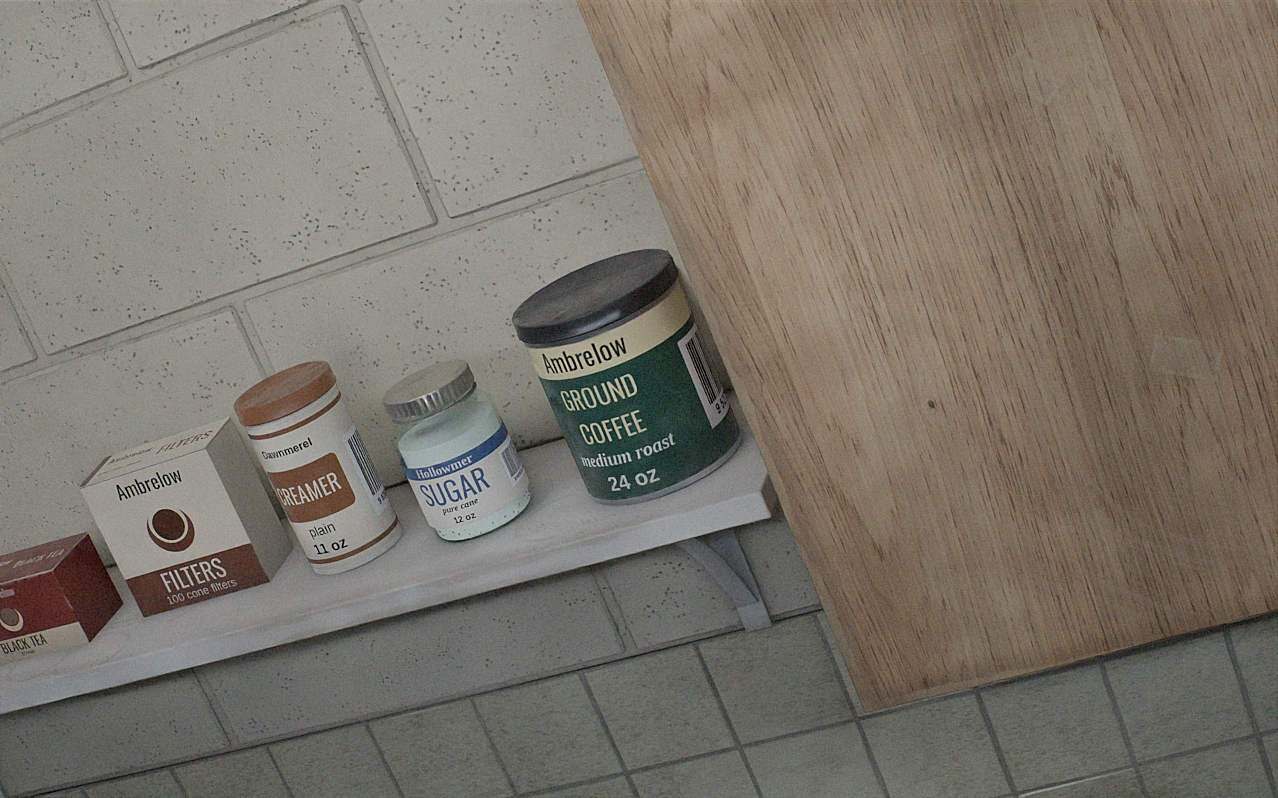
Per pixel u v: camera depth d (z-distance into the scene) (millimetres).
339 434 1775
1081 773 1909
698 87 1430
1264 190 1375
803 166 1436
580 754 2011
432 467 1724
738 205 1455
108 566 2050
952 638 1542
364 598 1729
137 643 1826
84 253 1926
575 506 1733
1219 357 1423
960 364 1464
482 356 1879
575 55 1762
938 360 1466
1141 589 1497
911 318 1459
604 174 1799
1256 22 1336
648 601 1935
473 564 1704
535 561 1683
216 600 1849
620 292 1654
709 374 1696
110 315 1944
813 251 1456
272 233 1879
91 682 1821
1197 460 1453
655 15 1418
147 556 1853
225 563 1841
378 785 2073
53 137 1889
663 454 1672
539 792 2038
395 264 1864
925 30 1384
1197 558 1479
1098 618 1512
